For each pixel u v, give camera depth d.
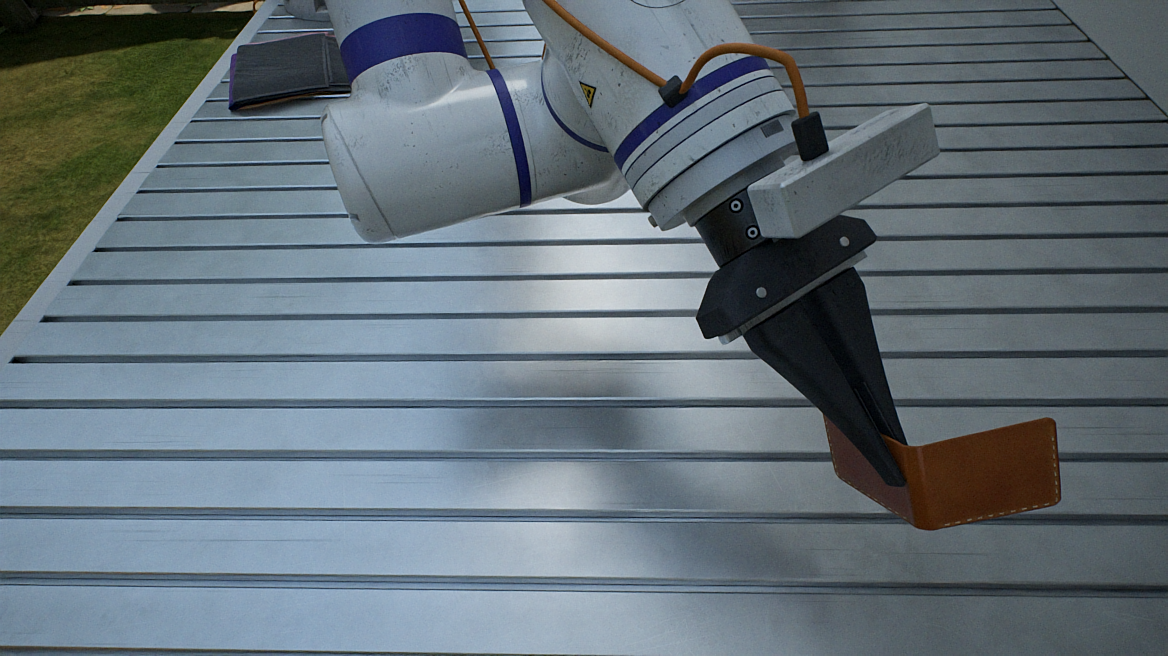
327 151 0.412
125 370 0.611
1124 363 0.570
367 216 0.426
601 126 0.361
